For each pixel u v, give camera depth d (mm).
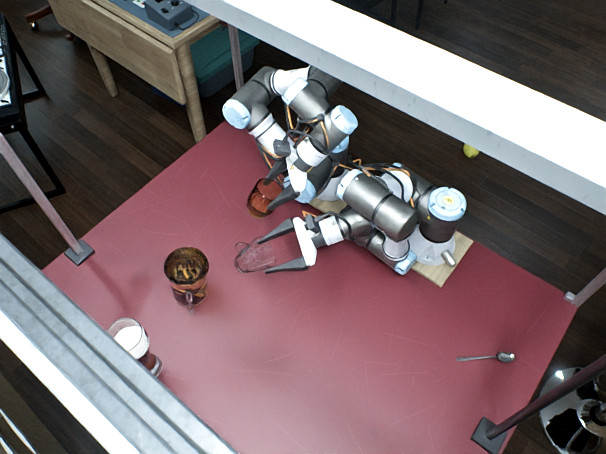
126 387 171
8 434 1248
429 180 2416
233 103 1166
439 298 1274
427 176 2431
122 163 2490
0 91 2009
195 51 2693
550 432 1749
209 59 2653
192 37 1883
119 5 1942
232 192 1471
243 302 1271
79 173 2455
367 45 244
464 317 1244
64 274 1319
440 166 2466
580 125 212
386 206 1007
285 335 1220
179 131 2612
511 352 1192
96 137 2592
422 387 1147
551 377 1861
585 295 1215
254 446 1078
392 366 1175
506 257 2171
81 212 2321
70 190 2395
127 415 162
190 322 1241
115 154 2524
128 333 1057
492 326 1230
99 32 2125
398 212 996
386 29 251
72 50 3003
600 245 2203
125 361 172
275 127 1216
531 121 214
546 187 2388
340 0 2489
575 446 1716
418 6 2972
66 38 3070
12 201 2360
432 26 3115
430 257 1302
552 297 1273
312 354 1193
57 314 183
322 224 1173
